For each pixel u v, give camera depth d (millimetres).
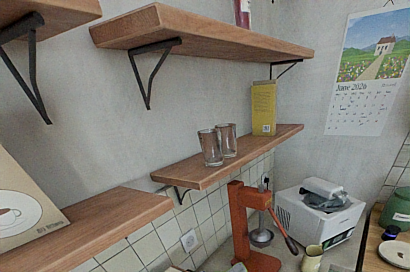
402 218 928
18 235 301
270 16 815
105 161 460
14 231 296
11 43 300
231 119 808
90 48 377
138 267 613
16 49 305
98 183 462
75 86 376
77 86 378
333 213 787
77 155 412
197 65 591
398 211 923
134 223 357
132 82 457
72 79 369
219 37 389
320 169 1198
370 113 920
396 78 811
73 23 248
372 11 733
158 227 632
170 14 298
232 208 702
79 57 368
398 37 742
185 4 504
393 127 915
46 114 330
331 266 884
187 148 658
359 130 980
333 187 802
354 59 833
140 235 582
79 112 393
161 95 525
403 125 895
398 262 814
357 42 799
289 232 1013
